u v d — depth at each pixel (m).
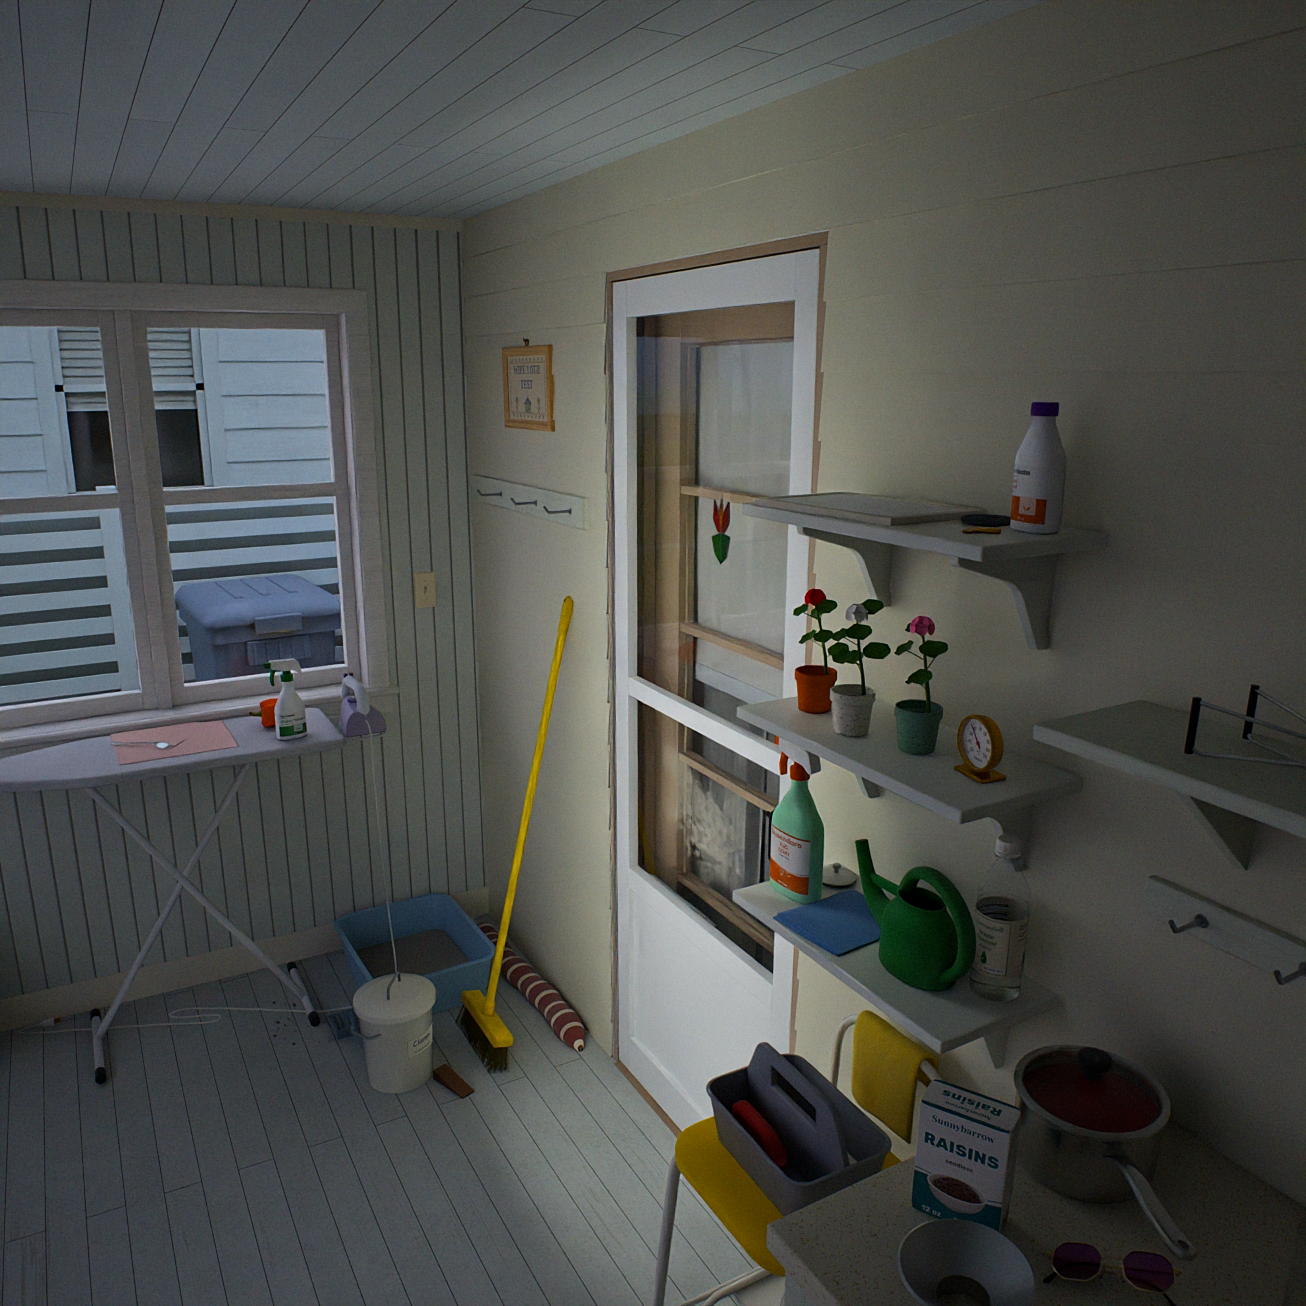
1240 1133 1.253
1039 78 1.324
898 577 1.673
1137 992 1.364
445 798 3.543
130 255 2.745
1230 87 1.116
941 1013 1.444
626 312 2.353
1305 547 1.110
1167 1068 1.338
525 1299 2.128
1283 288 1.098
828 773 1.902
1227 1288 1.082
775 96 1.775
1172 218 1.195
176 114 1.869
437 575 3.361
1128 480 1.294
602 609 2.618
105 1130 2.600
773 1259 1.480
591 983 2.979
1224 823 1.162
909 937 1.496
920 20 1.387
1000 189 1.401
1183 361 1.204
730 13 1.369
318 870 3.375
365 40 1.474
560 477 2.753
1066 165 1.307
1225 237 1.142
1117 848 1.372
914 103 1.517
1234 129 1.116
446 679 3.453
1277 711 1.162
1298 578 1.119
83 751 2.796
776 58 1.562
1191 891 1.279
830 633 1.630
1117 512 1.310
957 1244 1.094
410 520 3.279
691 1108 2.545
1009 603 1.480
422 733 3.452
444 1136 2.602
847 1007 1.927
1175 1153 1.282
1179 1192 1.218
